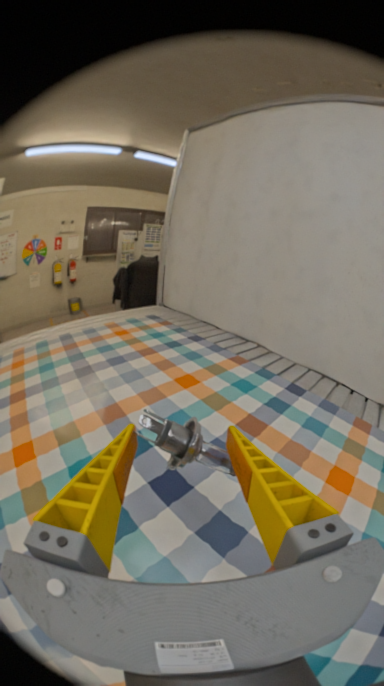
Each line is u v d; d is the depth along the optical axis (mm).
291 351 643
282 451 331
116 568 134
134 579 131
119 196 2677
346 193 375
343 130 264
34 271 2204
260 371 554
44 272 2381
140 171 1988
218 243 681
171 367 496
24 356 405
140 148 1289
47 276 2467
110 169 1683
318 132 307
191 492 243
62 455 229
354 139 267
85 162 1229
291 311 601
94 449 258
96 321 695
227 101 615
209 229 676
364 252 423
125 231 2259
